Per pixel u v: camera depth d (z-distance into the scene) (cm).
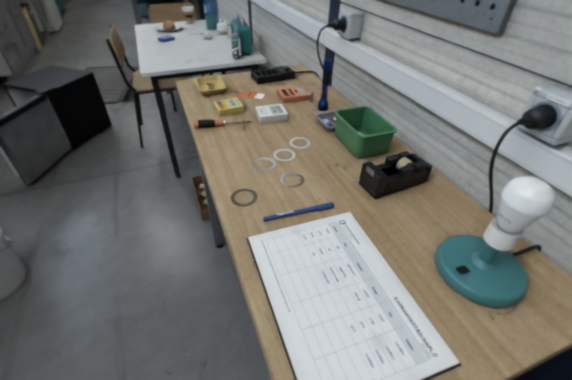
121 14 603.0
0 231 142.1
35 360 126.6
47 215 189.1
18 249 169.3
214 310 143.7
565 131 52.9
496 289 48.7
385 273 52.6
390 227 61.5
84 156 237.0
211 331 136.3
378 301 48.7
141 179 216.4
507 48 62.5
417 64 84.9
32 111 203.8
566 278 52.9
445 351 43.0
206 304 145.9
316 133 88.9
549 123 53.7
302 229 60.0
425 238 59.4
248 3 207.5
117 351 129.6
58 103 222.8
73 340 132.8
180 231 180.3
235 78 119.9
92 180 215.1
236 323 139.1
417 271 53.7
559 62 54.9
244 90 111.4
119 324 138.3
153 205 196.6
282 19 151.9
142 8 551.1
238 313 142.7
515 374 41.9
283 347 43.9
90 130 252.5
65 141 233.1
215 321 139.7
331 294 49.5
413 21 83.0
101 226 182.7
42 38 449.0
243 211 64.5
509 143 62.2
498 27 61.4
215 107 98.9
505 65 63.6
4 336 133.8
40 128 210.9
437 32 76.9
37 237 175.9
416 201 67.4
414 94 82.9
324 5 121.7
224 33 224.3
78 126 241.6
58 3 563.7
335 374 40.7
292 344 43.6
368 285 50.8
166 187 210.1
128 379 121.7
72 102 232.7
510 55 62.3
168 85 227.3
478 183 75.4
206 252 168.9
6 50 317.4
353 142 78.5
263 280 51.3
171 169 225.5
